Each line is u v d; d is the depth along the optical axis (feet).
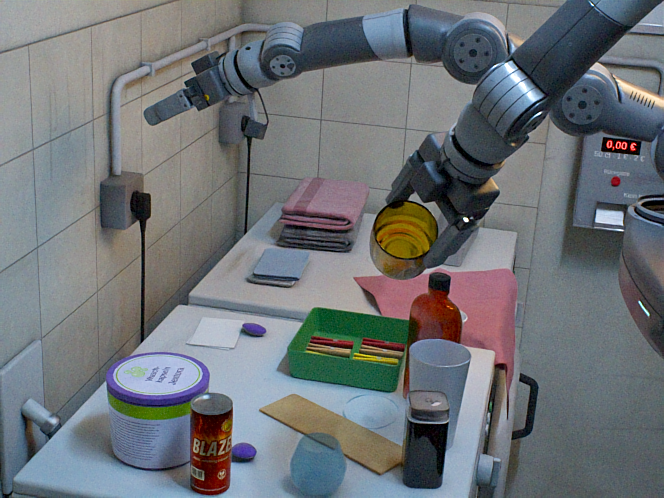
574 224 7.455
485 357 5.732
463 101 7.683
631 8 3.276
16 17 4.654
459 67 4.679
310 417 4.975
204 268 7.728
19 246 4.912
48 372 5.389
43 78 4.930
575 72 3.378
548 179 7.753
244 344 5.713
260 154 8.170
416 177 3.749
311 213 7.056
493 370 5.804
